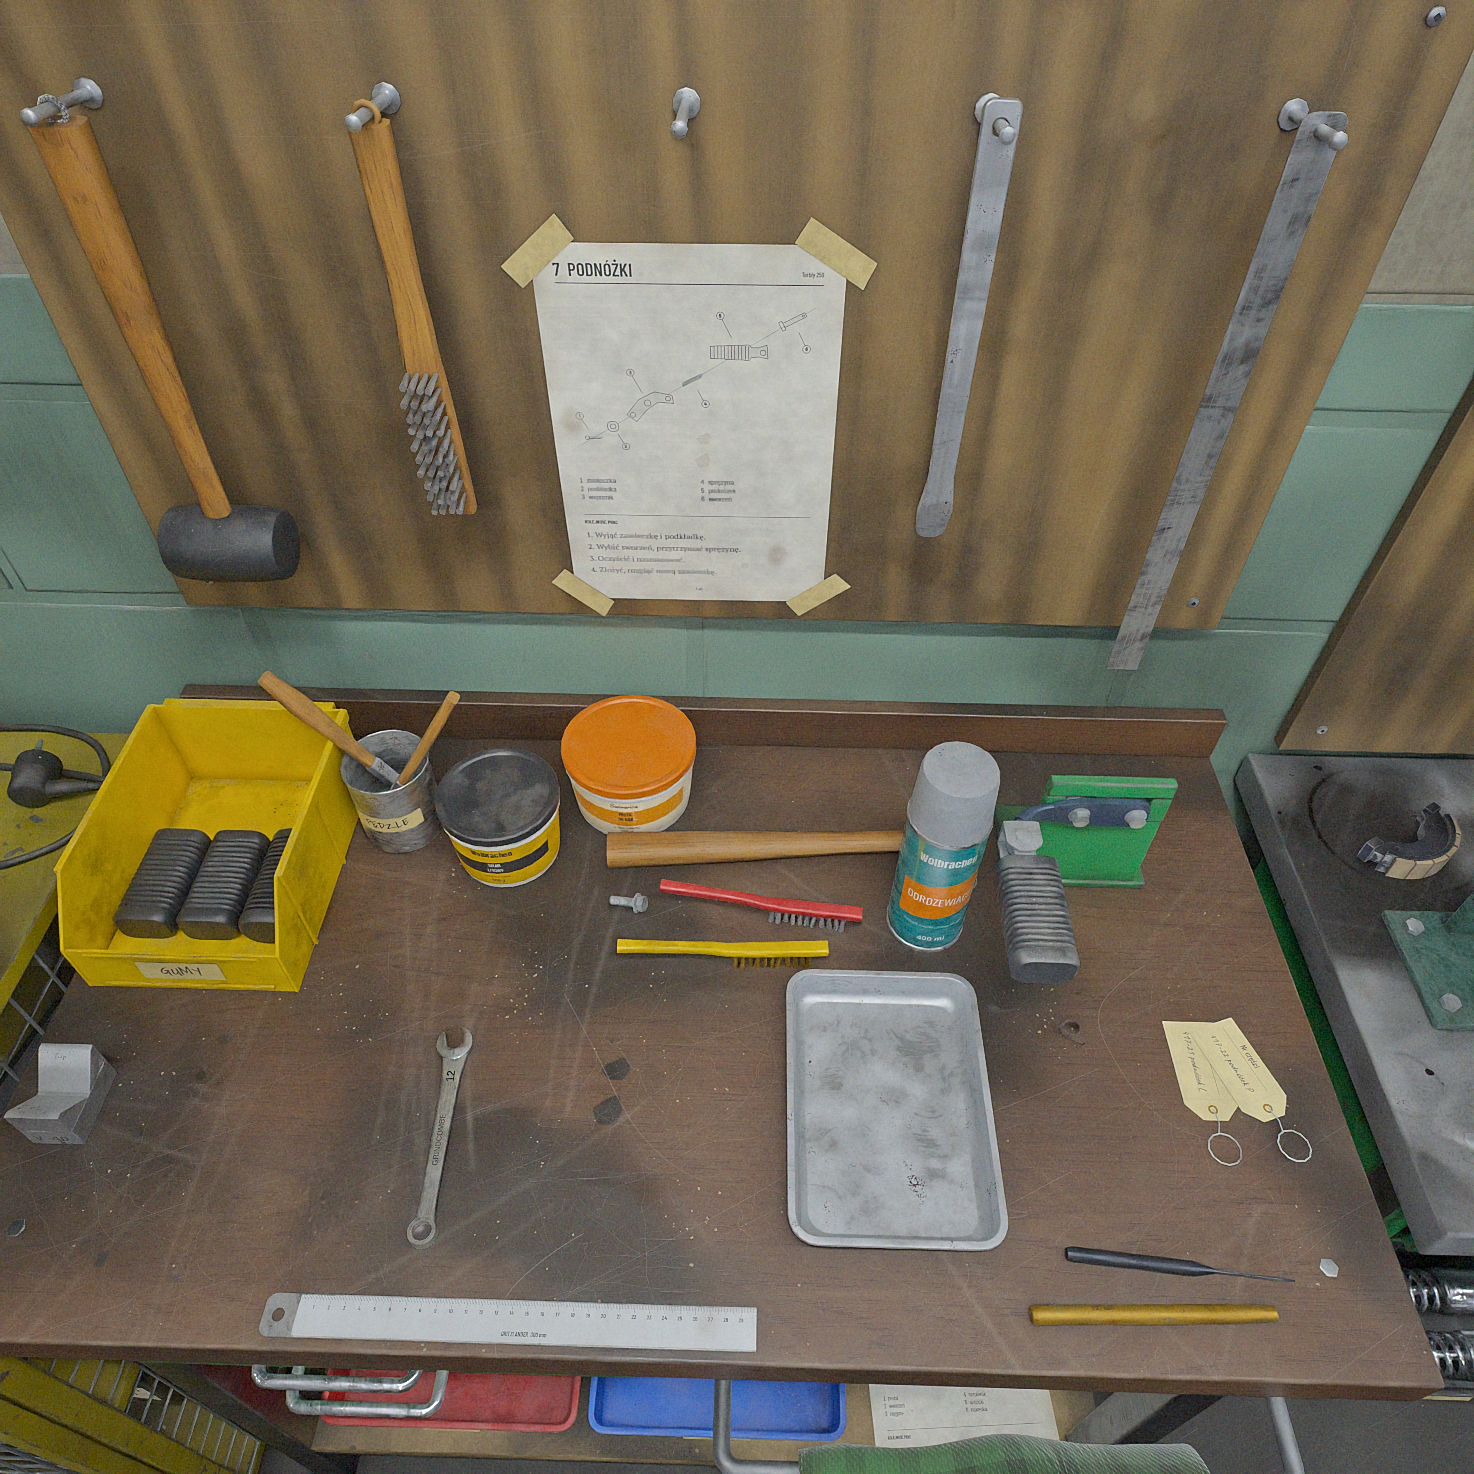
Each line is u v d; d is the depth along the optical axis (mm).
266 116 647
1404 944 897
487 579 904
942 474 760
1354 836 985
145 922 863
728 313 728
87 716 1067
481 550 882
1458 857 970
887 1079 808
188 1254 719
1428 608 900
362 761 917
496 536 871
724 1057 820
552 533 867
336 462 824
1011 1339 688
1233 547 860
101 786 871
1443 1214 754
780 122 642
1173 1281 713
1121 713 1008
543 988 859
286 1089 799
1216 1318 688
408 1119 784
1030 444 796
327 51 621
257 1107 790
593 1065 814
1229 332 684
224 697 1013
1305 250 688
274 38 617
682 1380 1247
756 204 677
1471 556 860
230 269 716
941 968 875
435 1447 1203
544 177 668
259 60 625
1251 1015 848
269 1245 724
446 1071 805
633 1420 1219
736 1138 777
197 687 1021
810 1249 725
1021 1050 826
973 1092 795
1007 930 769
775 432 792
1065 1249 723
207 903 868
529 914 907
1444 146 658
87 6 608
